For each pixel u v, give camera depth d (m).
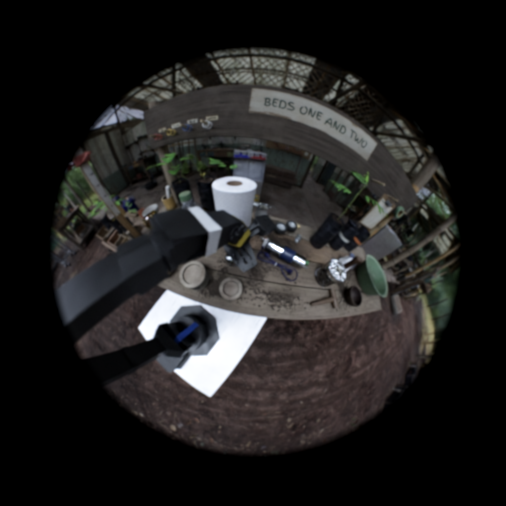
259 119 0.179
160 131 0.161
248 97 0.111
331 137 0.173
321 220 1.784
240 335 0.309
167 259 0.067
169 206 0.444
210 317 0.320
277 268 0.379
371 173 0.204
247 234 0.194
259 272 0.359
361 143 0.138
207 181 0.351
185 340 0.180
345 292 0.358
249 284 0.331
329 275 0.302
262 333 0.708
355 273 0.427
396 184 0.162
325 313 0.302
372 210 0.303
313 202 2.207
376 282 0.373
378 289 0.336
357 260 0.285
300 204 1.969
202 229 0.097
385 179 0.183
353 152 0.180
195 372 0.192
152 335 0.221
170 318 0.285
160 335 0.136
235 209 0.250
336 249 0.474
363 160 0.183
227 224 0.124
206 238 0.121
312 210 1.935
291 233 0.497
